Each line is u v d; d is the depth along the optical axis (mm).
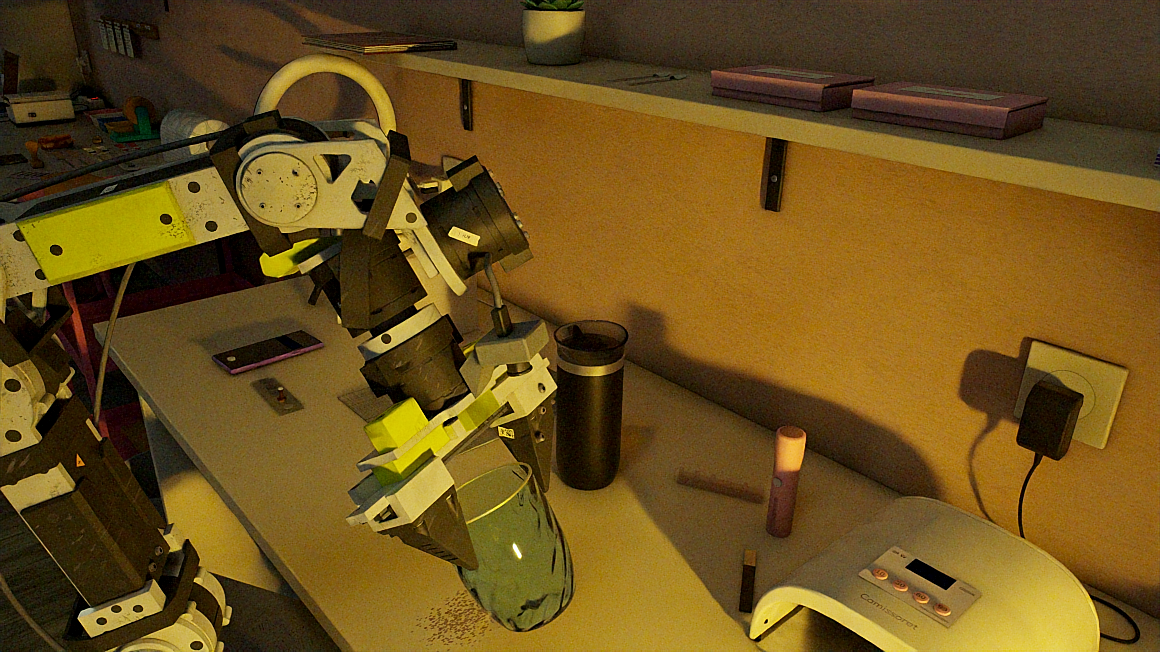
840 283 959
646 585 816
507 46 1292
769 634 753
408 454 514
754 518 917
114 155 2536
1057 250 771
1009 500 869
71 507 527
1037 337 805
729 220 1060
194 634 590
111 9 2992
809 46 912
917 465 942
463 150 1484
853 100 718
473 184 522
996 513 884
